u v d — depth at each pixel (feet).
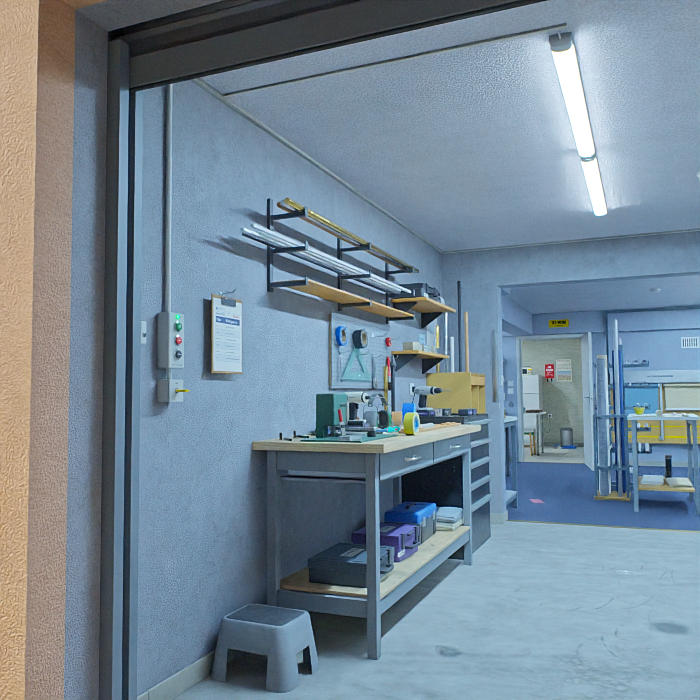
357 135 10.891
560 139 11.140
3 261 5.846
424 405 15.829
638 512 20.330
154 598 7.866
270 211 10.515
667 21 7.624
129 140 6.733
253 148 10.233
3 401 5.758
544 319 35.227
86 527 6.162
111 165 6.519
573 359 45.986
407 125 10.504
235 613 8.917
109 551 6.281
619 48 8.213
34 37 5.848
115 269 6.432
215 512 9.033
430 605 11.547
